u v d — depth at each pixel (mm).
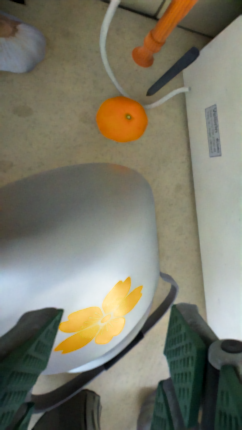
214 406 64
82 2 288
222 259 298
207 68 298
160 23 253
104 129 259
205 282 338
